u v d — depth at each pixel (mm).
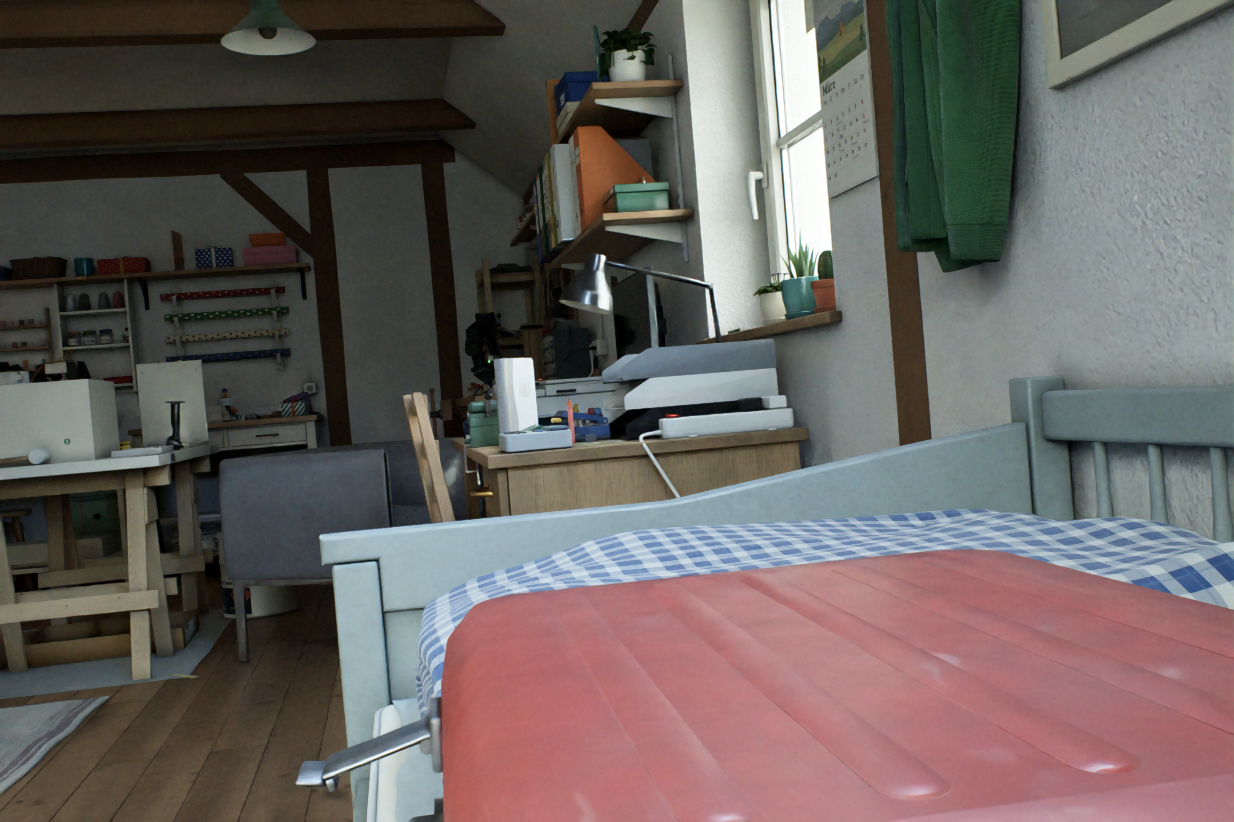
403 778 1131
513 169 6982
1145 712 398
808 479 1566
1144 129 1437
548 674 527
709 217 3447
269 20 3796
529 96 5541
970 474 1606
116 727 3481
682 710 447
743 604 650
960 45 1641
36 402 4131
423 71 5941
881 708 428
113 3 4596
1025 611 573
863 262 2306
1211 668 445
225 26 4668
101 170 7026
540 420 3649
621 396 2845
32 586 6512
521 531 1501
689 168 3510
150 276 6878
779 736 404
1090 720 394
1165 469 1453
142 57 5352
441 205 7372
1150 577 992
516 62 5214
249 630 4926
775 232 3363
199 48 5291
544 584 1131
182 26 4640
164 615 4461
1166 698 407
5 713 3739
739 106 3461
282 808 2633
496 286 7334
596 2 4131
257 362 7189
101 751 3231
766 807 338
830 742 390
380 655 1465
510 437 2440
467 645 648
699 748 395
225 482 4249
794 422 2782
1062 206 1623
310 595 5754
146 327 7077
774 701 447
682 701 459
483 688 527
